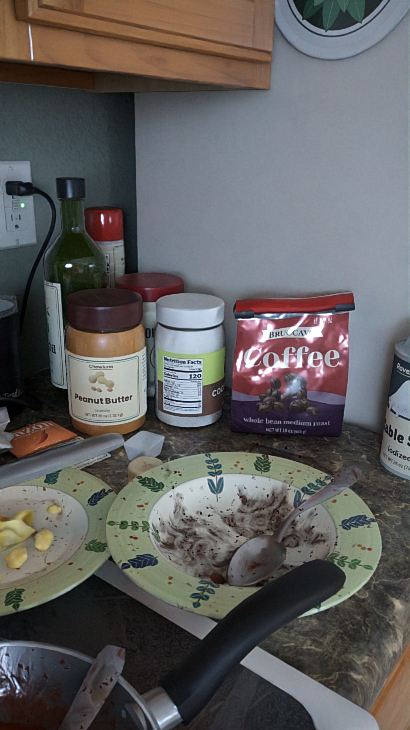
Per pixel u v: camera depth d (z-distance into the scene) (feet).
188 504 1.925
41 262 2.966
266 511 1.939
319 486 1.918
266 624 1.218
